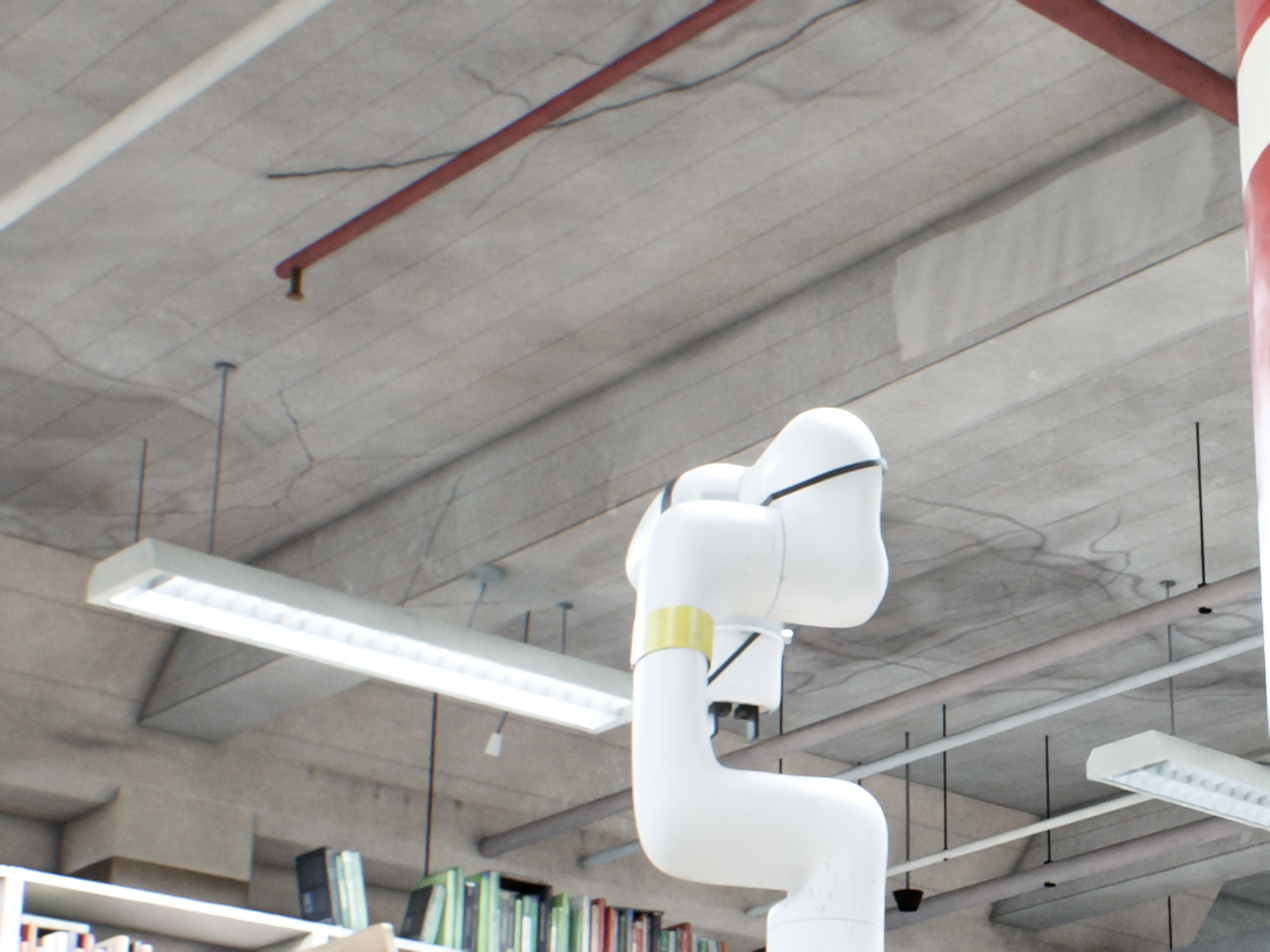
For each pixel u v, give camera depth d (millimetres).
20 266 5776
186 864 7536
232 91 5184
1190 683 8526
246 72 5126
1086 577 7664
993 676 6984
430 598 6743
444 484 6780
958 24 5073
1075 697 7284
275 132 5325
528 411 6528
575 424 6468
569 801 8514
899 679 8384
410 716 8038
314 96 5211
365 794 8016
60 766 7326
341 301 5978
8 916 6491
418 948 7320
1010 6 5025
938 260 5735
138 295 5915
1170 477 7044
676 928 8026
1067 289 5455
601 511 6322
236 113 5256
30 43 5008
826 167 5532
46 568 7181
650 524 2191
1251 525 7362
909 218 5739
